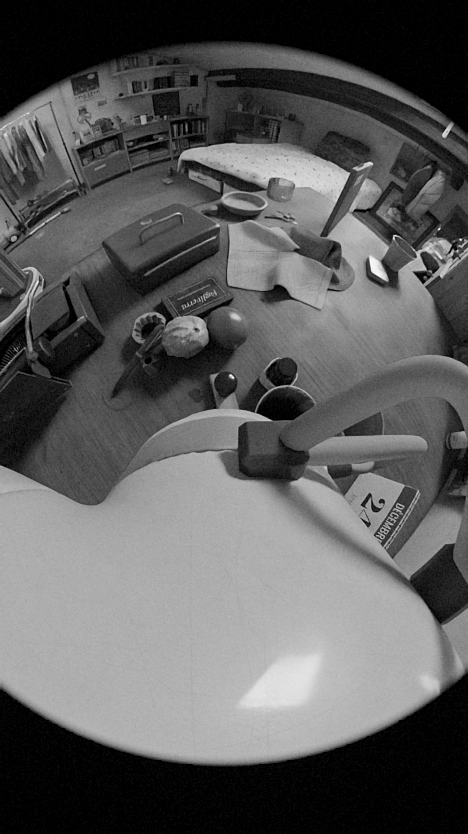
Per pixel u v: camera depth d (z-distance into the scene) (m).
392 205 1.328
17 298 0.884
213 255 0.389
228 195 0.415
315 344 0.359
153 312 0.328
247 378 0.340
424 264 0.984
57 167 1.011
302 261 0.372
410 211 0.959
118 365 0.334
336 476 0.092
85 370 0.329
